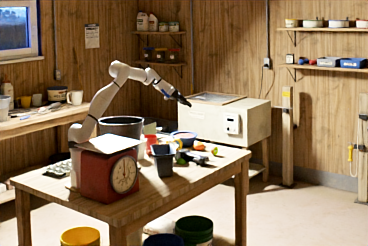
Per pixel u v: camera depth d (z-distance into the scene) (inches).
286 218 152.83
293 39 184.51
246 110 170.51
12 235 145.43
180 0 218.69
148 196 93.29
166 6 224.15
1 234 146.14
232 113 173.35
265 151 185.49
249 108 172.03
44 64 191.88
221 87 207.13
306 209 159.06
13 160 180.81
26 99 177.72
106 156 90.43
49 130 194.15
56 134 196.99
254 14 194.82
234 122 171.96
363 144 161.15
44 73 191.93
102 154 91.74
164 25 217.48
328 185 178.33
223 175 112.60
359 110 161.57
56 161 179.65
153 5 229.23
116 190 90.43
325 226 145.95
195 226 119.29
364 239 136.47
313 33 179.17
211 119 180.48
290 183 180.19
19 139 182.89
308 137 182.67
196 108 184.70
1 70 176.47
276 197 170.33
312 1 178.70
